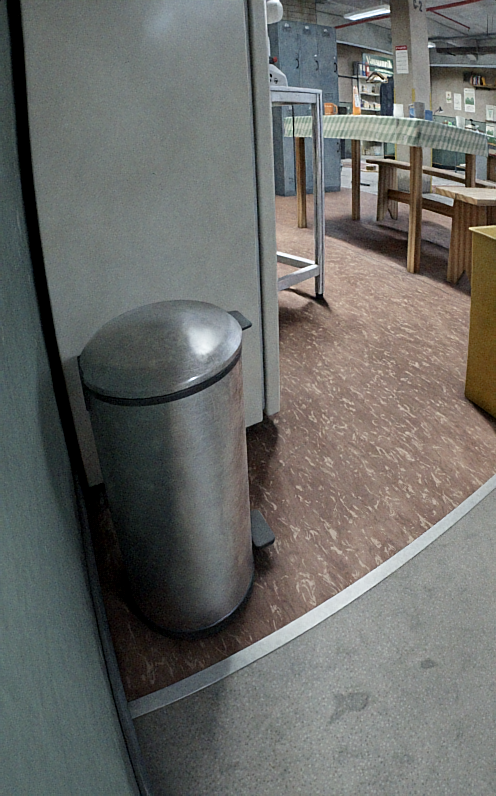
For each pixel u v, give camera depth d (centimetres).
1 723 14.2
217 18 81.9
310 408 136.6
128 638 77.2
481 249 112.8
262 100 94.0
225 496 69.0
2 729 14.0
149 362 58.3
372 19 778.5
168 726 63.2
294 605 81.7
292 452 120.0
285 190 495.7
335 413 133.4
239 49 87.0
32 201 110.7
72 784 20.7
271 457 119.0
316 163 188.9
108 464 64.9
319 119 179.8
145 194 90.0
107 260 91.0
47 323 111.6
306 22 470.5
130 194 88.5
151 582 71.8
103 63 75.2
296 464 115.8
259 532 91.5
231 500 70.6
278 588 85.3
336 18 909.8
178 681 70.1
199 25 80.9
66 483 79.7
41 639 27.2
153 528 66.1
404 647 71.0
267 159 100.0
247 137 95.8
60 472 72.9
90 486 107.0
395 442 119.5
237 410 67.9
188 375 58.0
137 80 80.0
